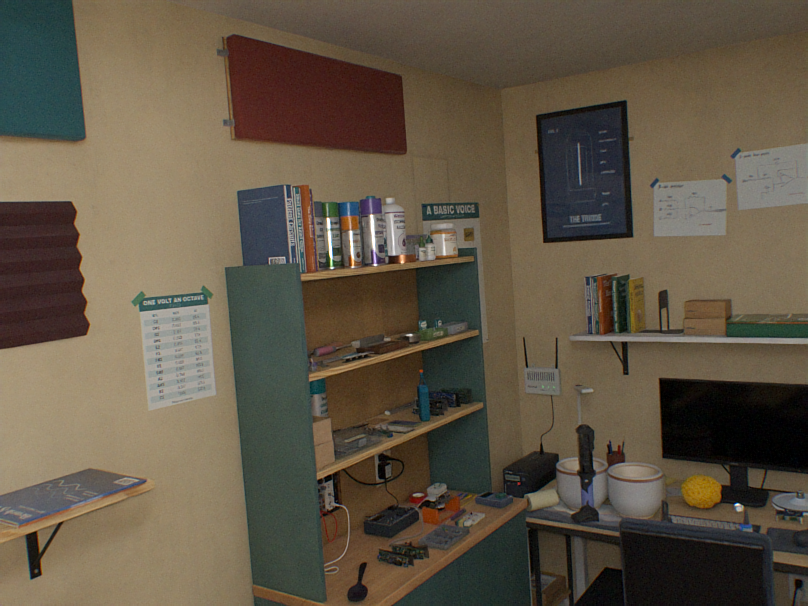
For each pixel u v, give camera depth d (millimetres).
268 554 2107
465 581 2354
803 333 2655
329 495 2351
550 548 3555
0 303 1591
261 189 2050
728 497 2867
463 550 2338
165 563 1935
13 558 1620
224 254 2110
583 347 3364
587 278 3122
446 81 3077
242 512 2150
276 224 2033
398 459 2620
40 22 1634
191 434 2008
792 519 2634
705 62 2963
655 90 3079
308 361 2048
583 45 2748
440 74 3041
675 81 3033
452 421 2816
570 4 2243
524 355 3530
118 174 1841
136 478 1643
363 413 2571
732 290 2992
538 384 3467
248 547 2166
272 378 2030
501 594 2544
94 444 1778
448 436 2832
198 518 2023
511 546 2607
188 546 1995
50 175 1700
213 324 2074
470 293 2718
